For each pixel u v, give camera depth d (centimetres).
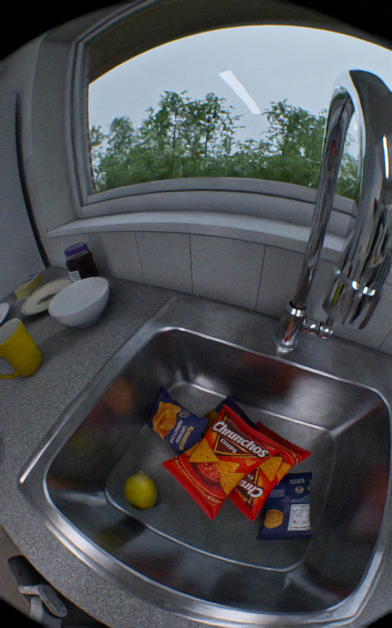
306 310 27.5
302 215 36.1
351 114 5.2
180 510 25.2
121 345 33.7
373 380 25.8
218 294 42.0
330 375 27.8
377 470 16.5
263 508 24.9
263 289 36.3
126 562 9.3
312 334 28.4
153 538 18.5
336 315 6.7
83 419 22.8
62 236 52.6
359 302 5.7
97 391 26.2
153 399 40.4
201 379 44.2
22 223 48.7
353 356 30.2
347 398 28.5
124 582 6.4
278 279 33.5
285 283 33.4
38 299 47.0
